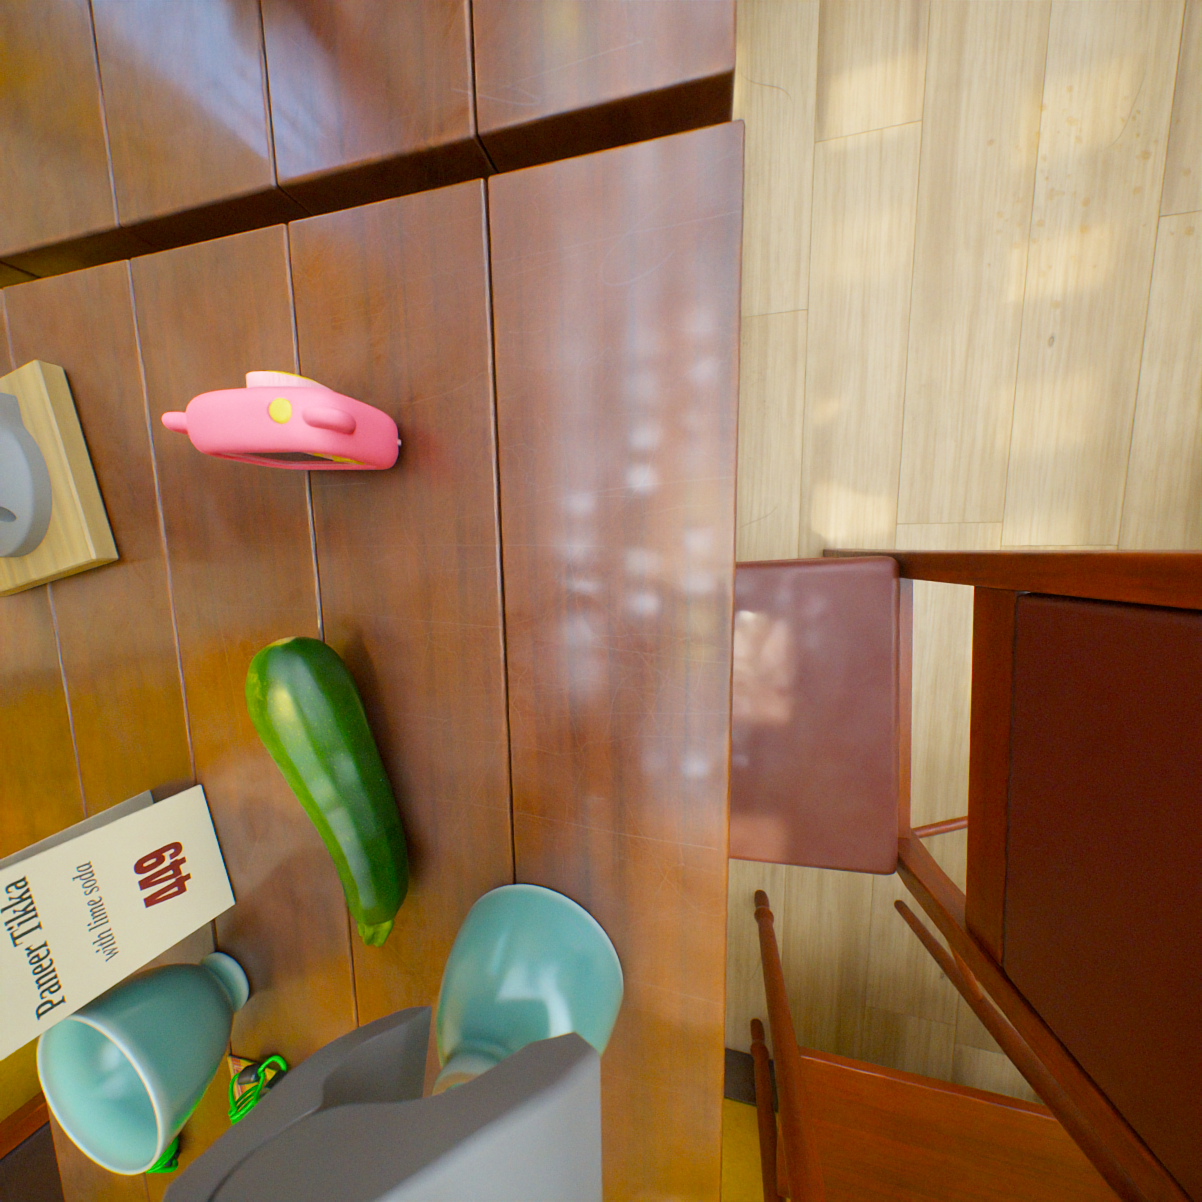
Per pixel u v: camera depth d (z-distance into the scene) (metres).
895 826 0.486
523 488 0.222
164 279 0.260
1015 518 0.807
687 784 0.220
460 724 0.247
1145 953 0.246
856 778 0.487
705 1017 0.233
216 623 0.282
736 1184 0.843
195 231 0.269
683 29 0.182
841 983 0.985
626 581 0.215
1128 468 0.760
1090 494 0.777
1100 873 0.269
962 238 0.777
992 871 0.367
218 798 0.300
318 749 0.218
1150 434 0.748
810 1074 0.710
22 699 0.339
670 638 0.213
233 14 0.229
